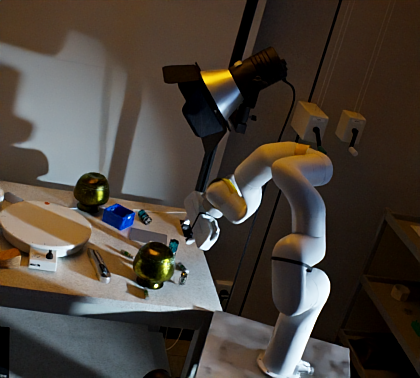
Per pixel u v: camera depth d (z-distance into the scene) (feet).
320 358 6.615
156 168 9.043
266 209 9.909
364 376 9.674
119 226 8.011
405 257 10.729
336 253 10.458
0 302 6.581
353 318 11.085
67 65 8.249
